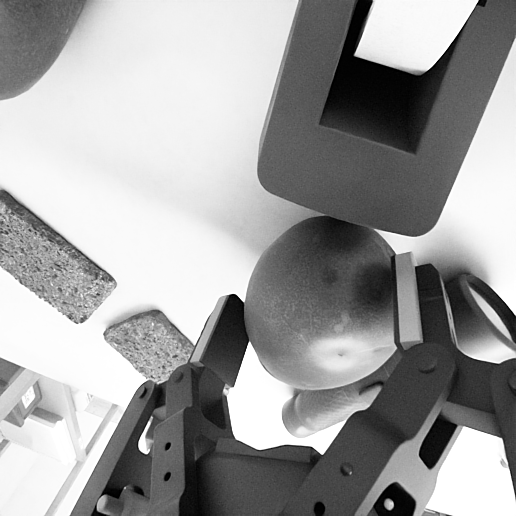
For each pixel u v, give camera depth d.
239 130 0.140
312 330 0.106
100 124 0.152
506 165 0.126
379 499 0.078
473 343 0.128
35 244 0.197
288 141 0.081
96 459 2.015
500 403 0.059
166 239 0.184
